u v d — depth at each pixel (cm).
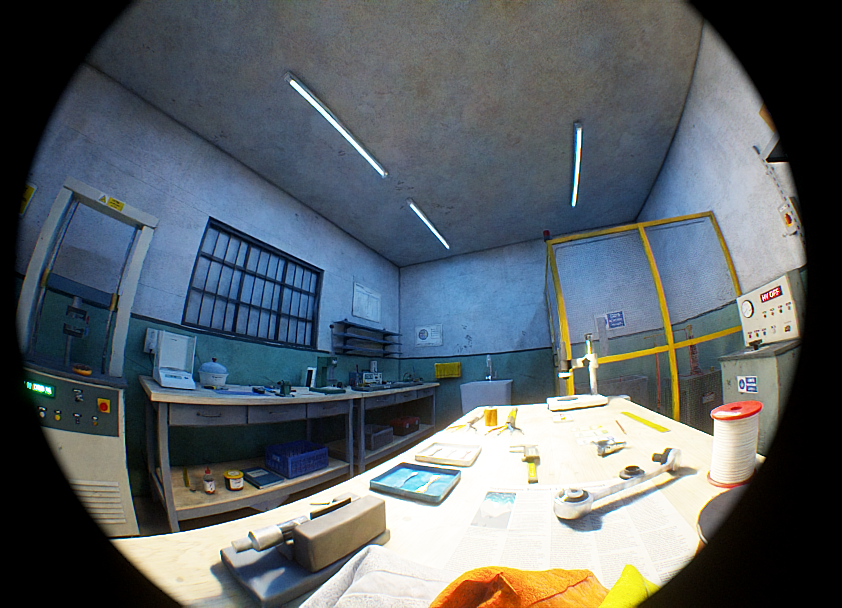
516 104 149.8
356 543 16.6
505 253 361.3
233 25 80.9
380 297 374.5
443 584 8.9
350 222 306.1
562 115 151.6
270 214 222.4
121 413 59.9
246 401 112.5
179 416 81.4
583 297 290.0
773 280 51.9
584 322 280.9
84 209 74.3
